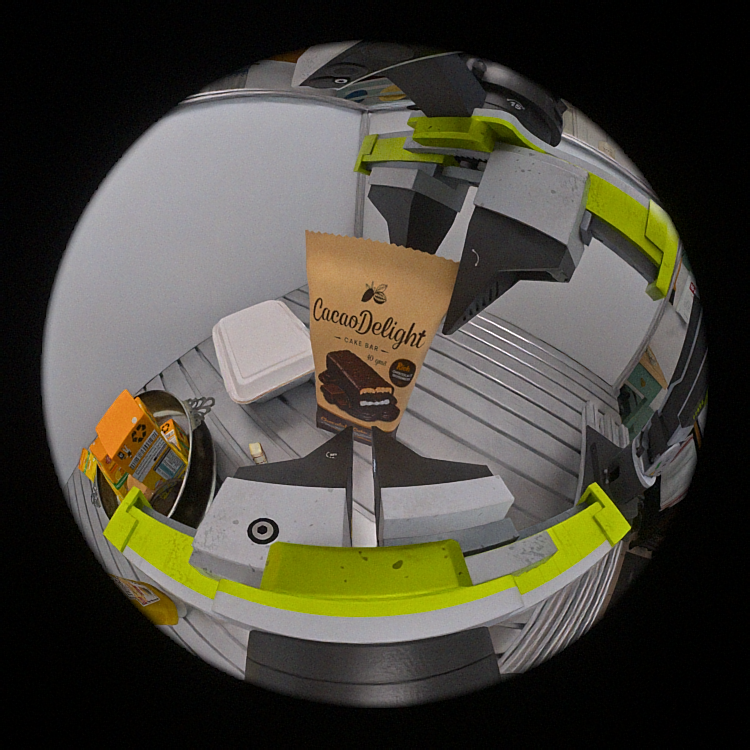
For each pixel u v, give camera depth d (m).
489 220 0.064
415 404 0.359
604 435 0.302
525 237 0.056
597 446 0.245
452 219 0.107
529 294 0.487
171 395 0.243
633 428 0.535
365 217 0.632
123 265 0.192
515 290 0.507
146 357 0.317
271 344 0.338
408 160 0.089
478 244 0.072
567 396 0.389
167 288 0.305
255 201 0.363
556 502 0.238
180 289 0.332
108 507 0.112
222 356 0.341
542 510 0.233
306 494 0.057
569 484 0.255
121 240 0.160
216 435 0.289
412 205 0.089
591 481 0.219
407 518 0.051
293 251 0.530
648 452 0.144
